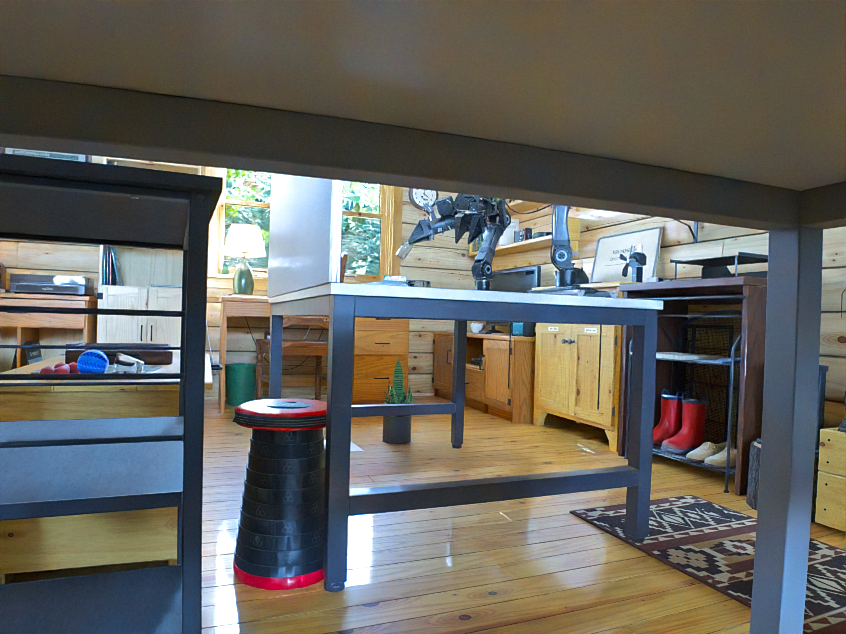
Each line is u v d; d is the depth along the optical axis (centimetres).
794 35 31.4
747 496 198.2
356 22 32.3
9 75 40.0
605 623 115.9
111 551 126.4
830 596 126.1
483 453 267.7
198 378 63.1
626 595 128.4
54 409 121.7
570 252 185.1
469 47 34.9
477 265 241.5
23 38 34.4
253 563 127.5
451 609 120.6
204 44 35.2
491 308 139.9
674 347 273.4
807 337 67.2
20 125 40.2
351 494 128.5
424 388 468.7
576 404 305.6
